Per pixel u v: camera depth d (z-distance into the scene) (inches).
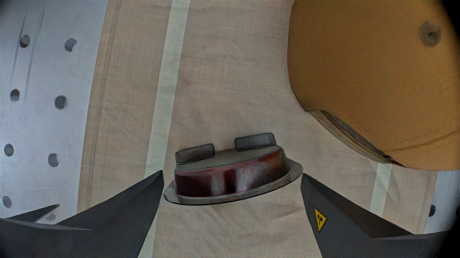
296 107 7.06
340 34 4.25
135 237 3.73
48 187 7.09
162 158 7.06
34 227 1.98
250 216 7.07
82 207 7.06
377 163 7.07
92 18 7.07
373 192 7.07
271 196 7.07
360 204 7.07
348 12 3.99
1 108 7.08
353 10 3.89
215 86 7.05
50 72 7.08
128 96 7.05
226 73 7.05
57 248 2.14
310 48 5.24
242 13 7.04
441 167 4.38
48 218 7.20
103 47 7.04
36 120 7.08
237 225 7.07
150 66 7.05
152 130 7.05
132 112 7.05
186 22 7.04
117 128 7.05
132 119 7.05
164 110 7.05
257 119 7.06
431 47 2.97
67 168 7.09
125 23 7.04
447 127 3.38
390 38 3.43
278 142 7.06
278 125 7.06
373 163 7.07
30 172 7.09
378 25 3.54
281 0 7.04
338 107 5.15
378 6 3.47
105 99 7.05
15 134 7.08
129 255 3.55
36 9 7.07
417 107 3.58
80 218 2.97
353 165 7.07
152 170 7.06
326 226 3.59
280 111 7.06
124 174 7.06
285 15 7.05
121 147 7.05
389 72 3.66
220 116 7.06
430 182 7.08
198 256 7.07
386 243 2.26
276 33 7.05
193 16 7.04
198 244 7.07
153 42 7.04
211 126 7.06
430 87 3.25
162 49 7.04
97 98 7.05
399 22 3.25
